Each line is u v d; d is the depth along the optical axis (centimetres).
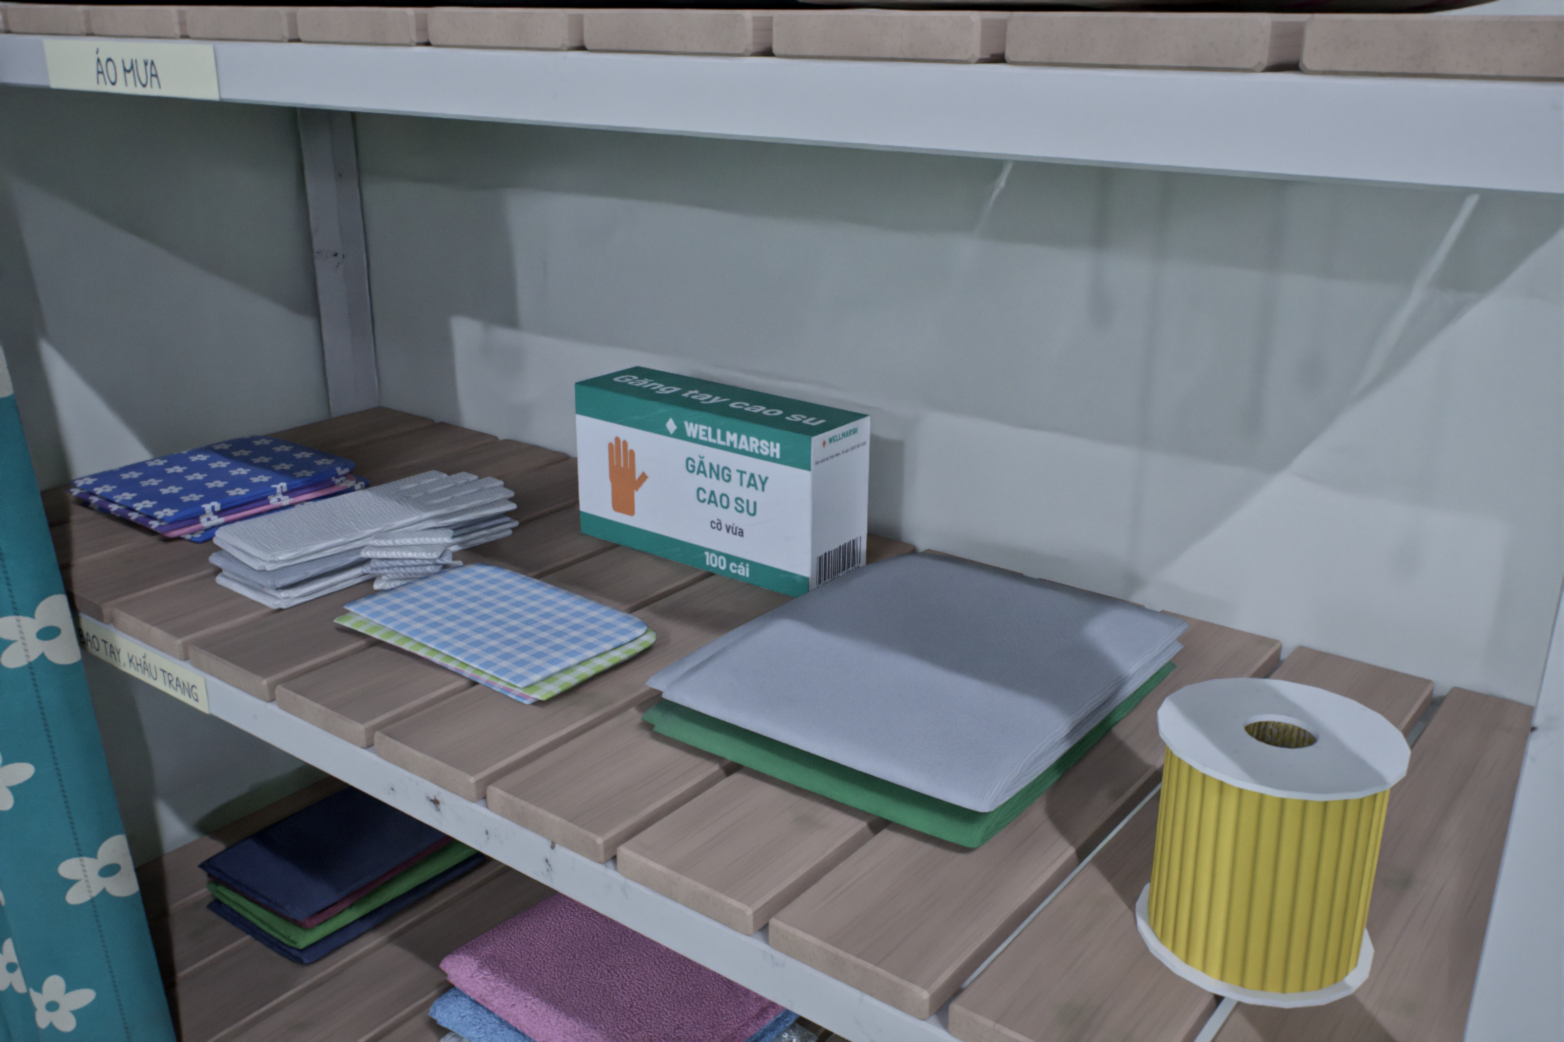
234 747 144.7
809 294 106.7
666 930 66.7
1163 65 41.2
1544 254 75.9
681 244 113.1
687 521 100.4
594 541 106.2
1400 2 59.5
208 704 88.8
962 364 100.1
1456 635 84.3
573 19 55.3
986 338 98.4
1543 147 35.9
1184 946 58.7
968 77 45.1
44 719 91.2
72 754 92.8
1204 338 88.8
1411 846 67.9
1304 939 56.3
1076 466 96.8
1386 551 85.5
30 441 121.2
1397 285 80.9
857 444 96.0
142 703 135.2
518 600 91.3
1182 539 93.5
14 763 90.9
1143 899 63.2
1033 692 74.0
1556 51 35.1
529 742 76.9
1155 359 91.2
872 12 46.7
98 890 96.1
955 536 104.6
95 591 96.3
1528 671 82.4
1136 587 96.5
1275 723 59.5
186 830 142.3
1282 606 90.5
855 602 84.9
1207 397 89.7
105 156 121.1
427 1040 109.3
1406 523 84.3
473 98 59.2
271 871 119.3
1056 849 67.4
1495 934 41.9
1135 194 88.9
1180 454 91.9
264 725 85.1
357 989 115.0
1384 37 37.4
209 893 128.4
